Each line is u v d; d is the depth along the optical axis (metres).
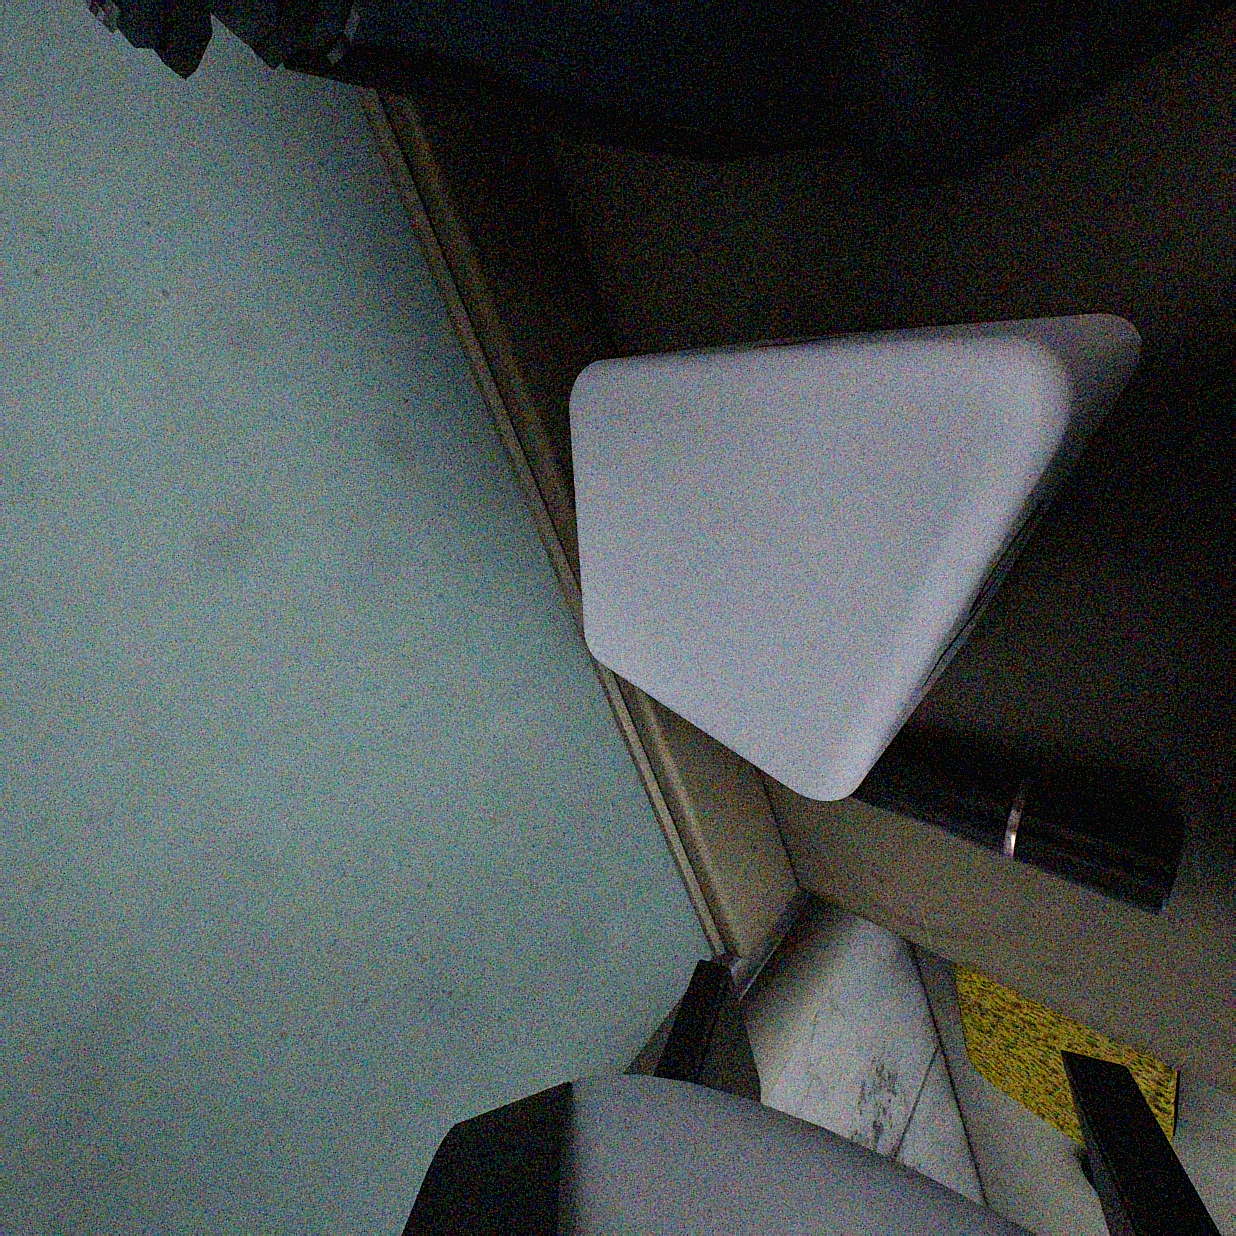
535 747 0.134
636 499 0.071
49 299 0.082
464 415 0.126
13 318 0.080
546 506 0.133
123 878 0.085
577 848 0.141
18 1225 0.077
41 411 0.081
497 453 0.131
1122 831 0.080
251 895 0.096
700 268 0.108
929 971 0.246
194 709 0.092
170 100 0.093
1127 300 0.063
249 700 0.097
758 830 0.167
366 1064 0.107
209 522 0.094
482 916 0.124
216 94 0.097
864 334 0.068
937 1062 0.265
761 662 0.066
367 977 0.107
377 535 0.112
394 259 0.117
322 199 0.108
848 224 0.083
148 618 0.088
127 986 0.085
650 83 0.051
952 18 0.057
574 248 0.129
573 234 0.131
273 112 0.103
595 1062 0.142
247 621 0.097
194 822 0.091
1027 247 0.068
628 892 0.152
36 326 0.081
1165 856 0.075
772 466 0.051
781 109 0.061
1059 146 0.062
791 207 0.089
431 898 0.116
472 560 0.126
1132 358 0.055
